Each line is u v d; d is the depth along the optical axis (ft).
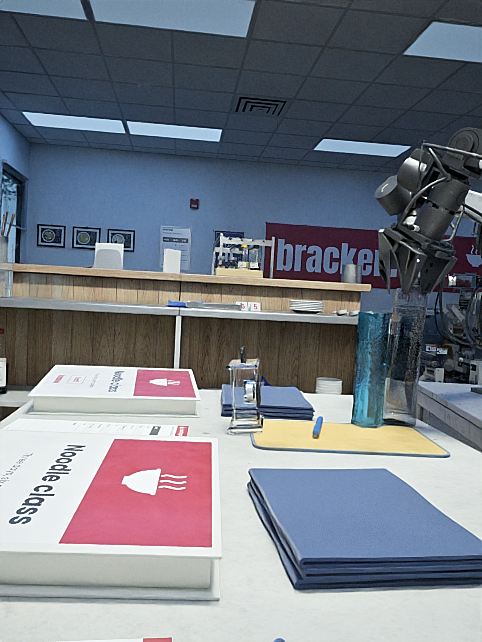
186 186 27.348
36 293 8.305
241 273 8.524
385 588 1.431
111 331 8.457
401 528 1.621
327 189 28.124
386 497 1.866
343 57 15.362
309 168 27.962
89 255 27.032
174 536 1.401
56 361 8.394
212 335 8.630
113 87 18.552
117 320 8.458
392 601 1.370
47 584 1.341
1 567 1.329
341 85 17.354
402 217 3.075
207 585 1.364
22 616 1.225
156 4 13.032
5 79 18.449
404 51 14.721
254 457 2.530
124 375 3.776
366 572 1.418
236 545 1.629
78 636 1.165
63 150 26.617
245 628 1.225
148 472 1.804
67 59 16.539
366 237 28.444
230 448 2.657
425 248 3.109
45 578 1.339
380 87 17.345
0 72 17.861
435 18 12.982
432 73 16.098
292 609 1.310
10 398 7.367
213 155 26.948
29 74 17.889
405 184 3.271
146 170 27.094
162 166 27.166
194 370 8.631
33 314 8.317
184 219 27.430
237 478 2.226
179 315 7.257
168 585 1.358
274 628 1.231
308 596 1.371
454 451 2.833
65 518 1.462
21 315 8.299
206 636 1.189
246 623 1.244
